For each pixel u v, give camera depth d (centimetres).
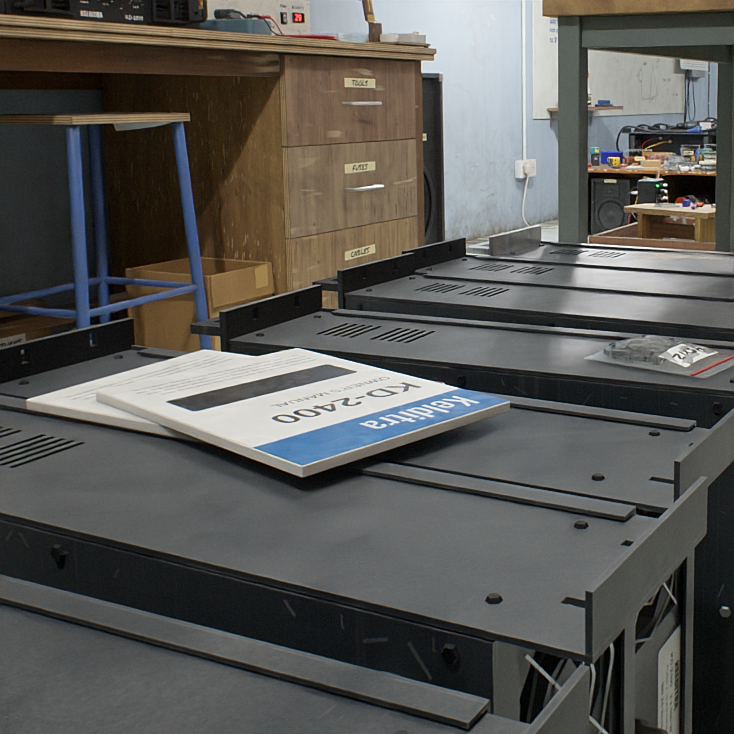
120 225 302.5
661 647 64.6
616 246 144.7
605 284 117.2
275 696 36.6
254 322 93.6
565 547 48.8
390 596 44.0
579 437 64.5
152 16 235.6
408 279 120.5
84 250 222.8
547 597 43.9
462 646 41.7
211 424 61.8
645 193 492.8
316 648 45.0
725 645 77.3
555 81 589.0
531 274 123.9
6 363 77.0
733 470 75.4
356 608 43.9
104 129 300.6
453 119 492.8
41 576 52.2
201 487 56.3
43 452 61.9
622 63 678.1
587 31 165.2
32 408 69.0
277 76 272.8
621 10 159.8
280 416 63.3
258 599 46.1
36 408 68.9
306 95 281.2
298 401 66.4
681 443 63.4
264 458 57.0
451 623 41.8
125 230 302.0
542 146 580.1
